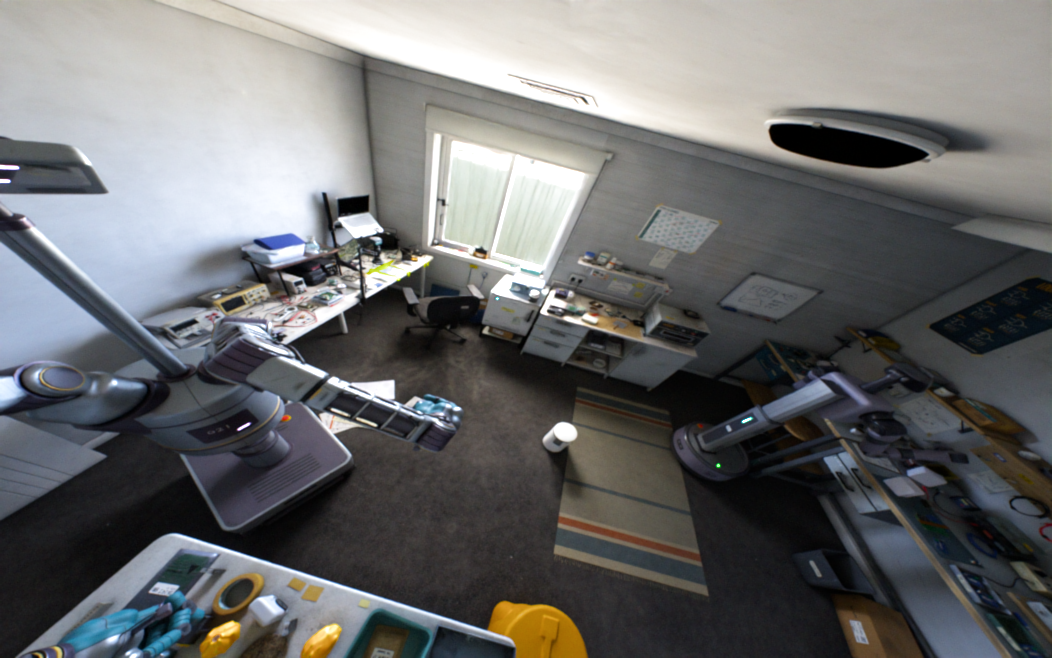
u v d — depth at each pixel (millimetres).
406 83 2027
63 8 959
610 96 1004
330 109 1938
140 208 1336
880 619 1594
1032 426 1596
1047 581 1293
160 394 861
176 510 1453
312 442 1627
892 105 441
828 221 2055
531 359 2990
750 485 2316
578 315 2594
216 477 1400
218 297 1676
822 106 529
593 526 1811
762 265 2372
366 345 2647
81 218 1193
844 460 1828
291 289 2008
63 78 1016
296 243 1893
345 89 1970
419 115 2149
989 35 243
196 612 674
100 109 1115
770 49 368
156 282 1514
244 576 862
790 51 359
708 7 312
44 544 1269
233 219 1709
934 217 1902
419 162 2393
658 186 2134
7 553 1227
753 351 3011
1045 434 1548
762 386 3192
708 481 2262
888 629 1563
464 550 1574
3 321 1134
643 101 935
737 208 2122
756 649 1502
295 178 1936
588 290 2907
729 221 2195
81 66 1037
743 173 1967
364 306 3103
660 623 1504
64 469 1419
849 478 1763
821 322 2613
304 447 1597
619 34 448
